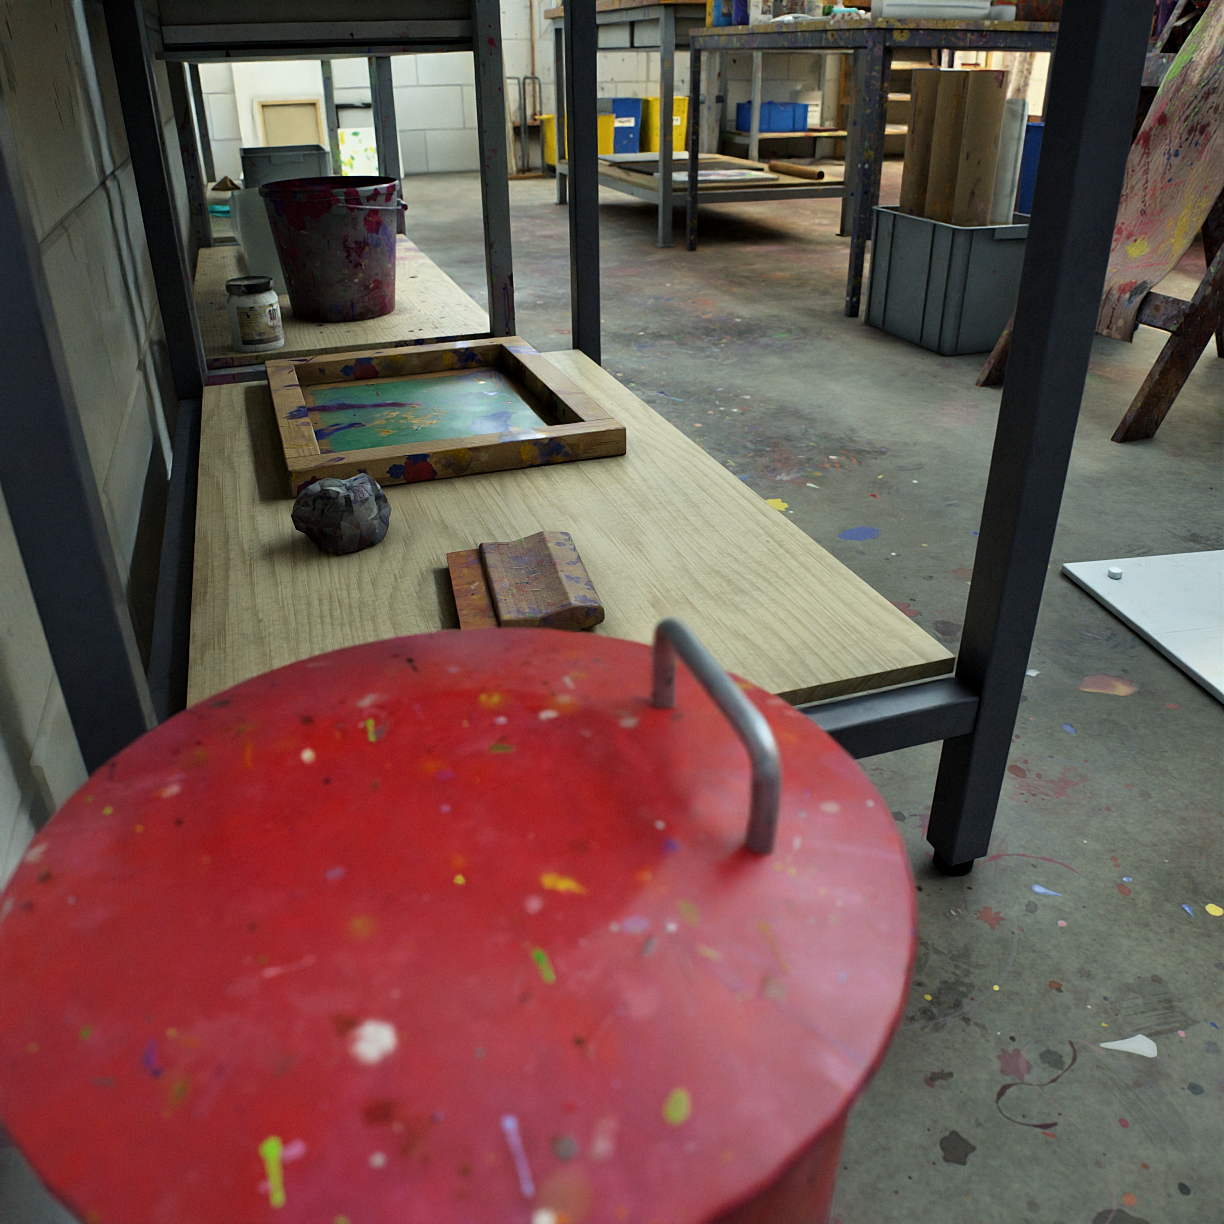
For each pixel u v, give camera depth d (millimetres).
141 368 1518
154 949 304
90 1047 279
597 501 1148
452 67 6233
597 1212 242
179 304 1509
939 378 2321
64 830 364
